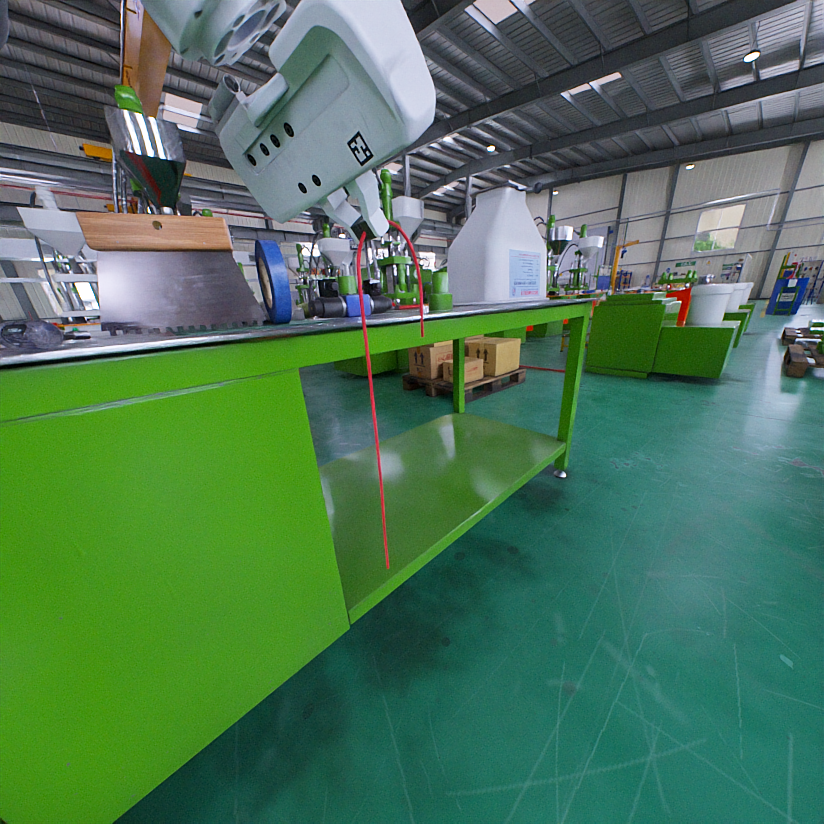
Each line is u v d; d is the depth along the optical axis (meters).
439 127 13.648
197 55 0.204
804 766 0.572
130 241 0.405
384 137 0.195
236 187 10.804
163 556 0.419
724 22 7.527
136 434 0.370
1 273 11.818
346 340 0.532
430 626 0.855
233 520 0.472
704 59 9.350
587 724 0.644
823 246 14.041
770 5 7.019
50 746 0.383
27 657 0.350
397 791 0.570
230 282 0.470
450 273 1.149
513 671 0.742
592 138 13.891
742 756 0.588
